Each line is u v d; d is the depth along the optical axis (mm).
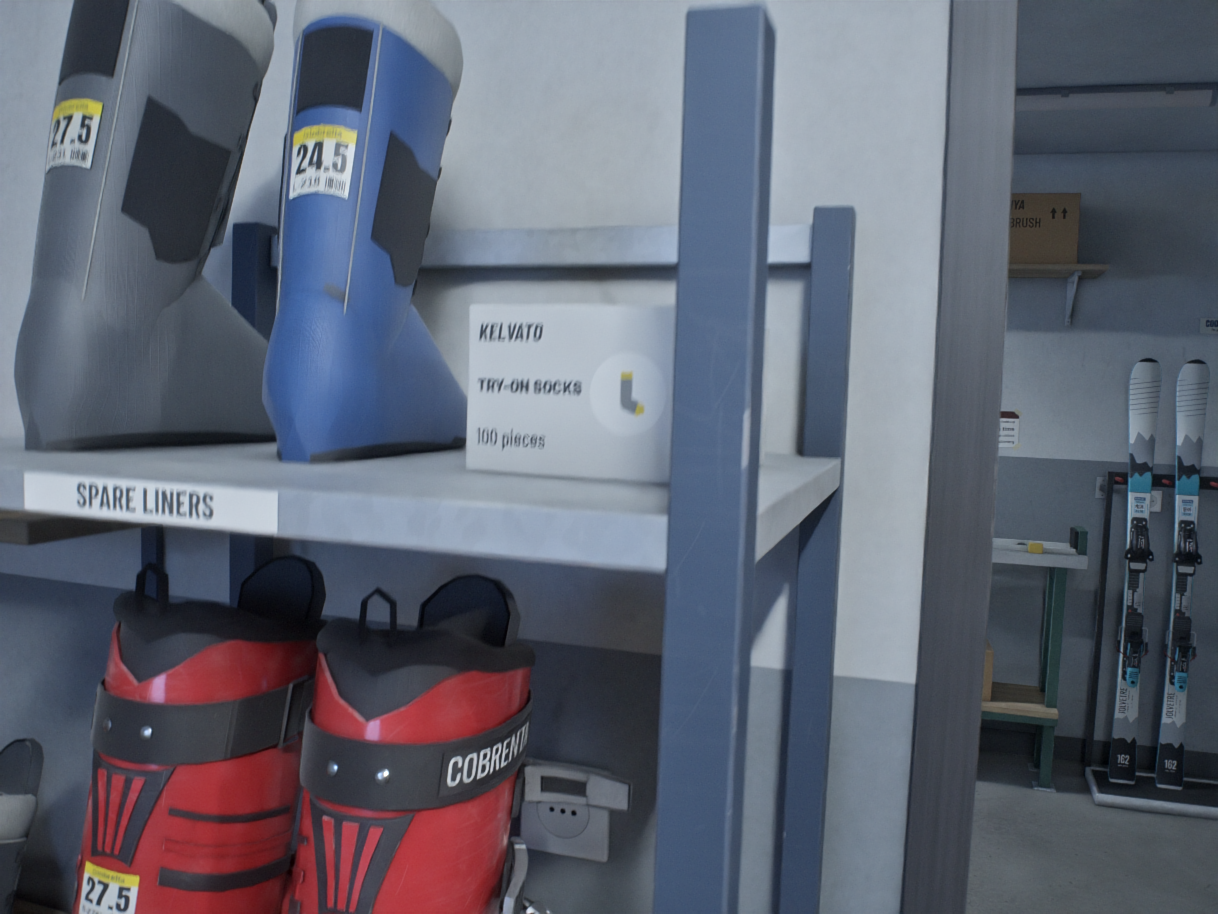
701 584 379
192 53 620
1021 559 3768
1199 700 3928
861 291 795
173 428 640
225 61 643
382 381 599
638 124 845
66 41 613
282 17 949
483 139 890
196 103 627
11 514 804
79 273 586
